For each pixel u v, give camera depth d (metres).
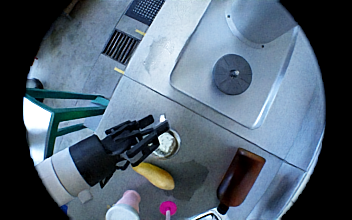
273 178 0.403
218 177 0.397
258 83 0.378
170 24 0.368
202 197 0.399
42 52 1.209
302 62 0.385
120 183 0.389
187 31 0.371
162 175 0.351
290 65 0.384
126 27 1.228
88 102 1.257
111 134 0.236
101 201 0.391
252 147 0.395
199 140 0.389
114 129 0.280
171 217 0.400
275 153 0.398
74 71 1.236
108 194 0.390
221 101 0.378
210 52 0.369
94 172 0.178
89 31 1.218
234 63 0.335
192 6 0.367
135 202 0.343
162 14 0.366
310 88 0.391
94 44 1.228
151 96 0.378
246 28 0.332
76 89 1.246
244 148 0.394
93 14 1.208
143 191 0.393
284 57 0.375
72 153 0.174
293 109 0.392
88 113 0.607
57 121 0.420
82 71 1.239
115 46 1.247
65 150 0.178
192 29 0.371
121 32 1.229
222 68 0.335
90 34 1.220
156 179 0.344
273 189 0.379
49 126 0.388
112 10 1.213
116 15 1.218
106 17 1.215
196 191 0.397
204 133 0.388
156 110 0.380
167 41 0.370
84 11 1.202
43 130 0.382
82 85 1.246
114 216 0.296
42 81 1.228
